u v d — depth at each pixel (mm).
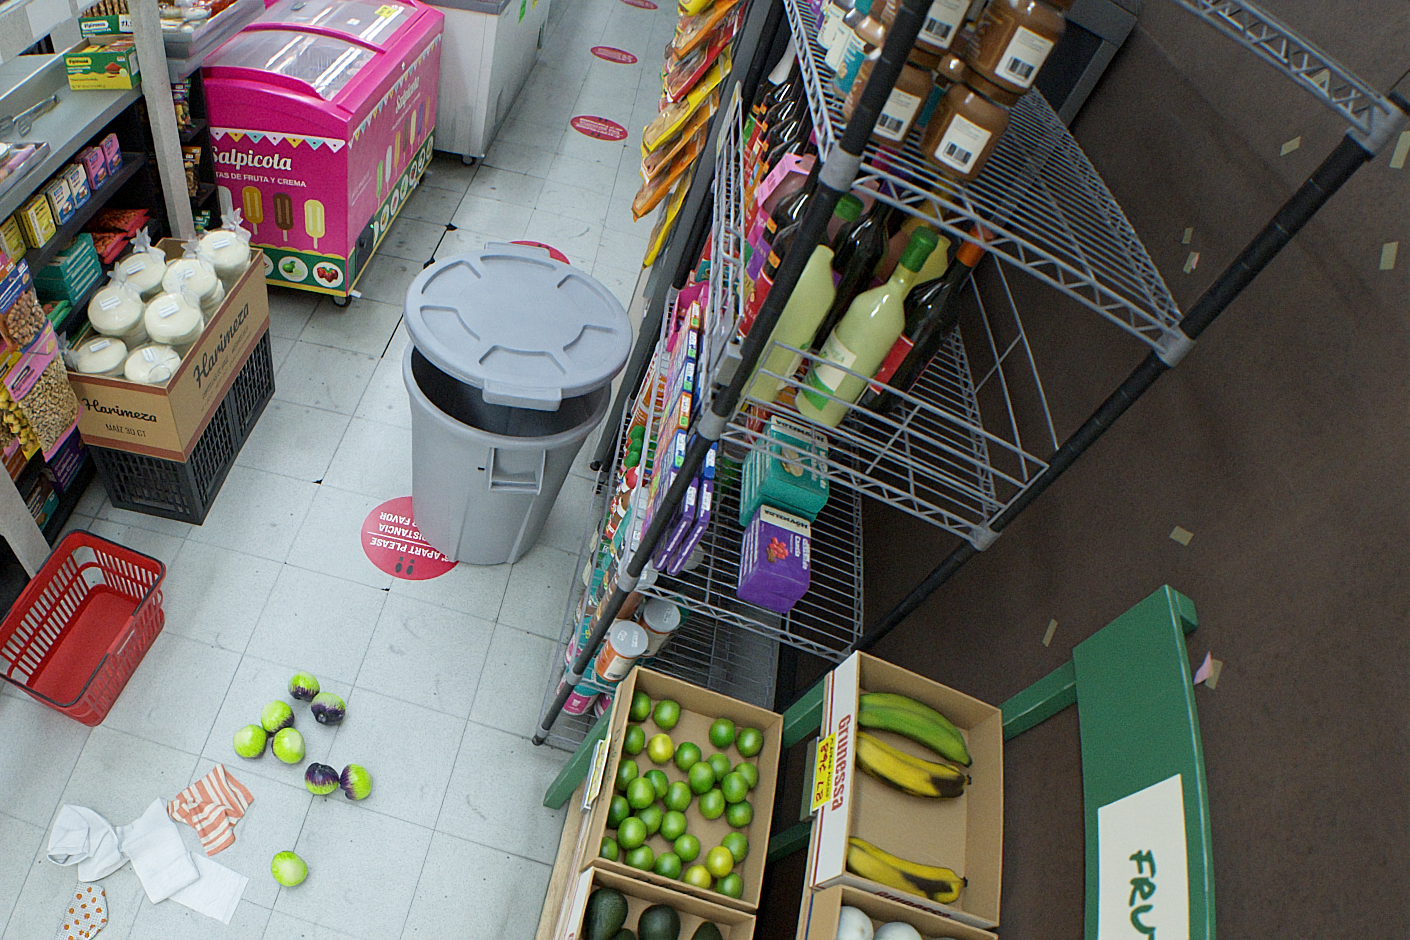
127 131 1677
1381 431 365
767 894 1735
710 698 1250
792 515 1183
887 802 1004
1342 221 369
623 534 1531
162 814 1871
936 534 1326
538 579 2125
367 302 2527
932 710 1014
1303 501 470
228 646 2043
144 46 1438
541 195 2825
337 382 2379
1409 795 334
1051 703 870
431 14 2083
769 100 928
